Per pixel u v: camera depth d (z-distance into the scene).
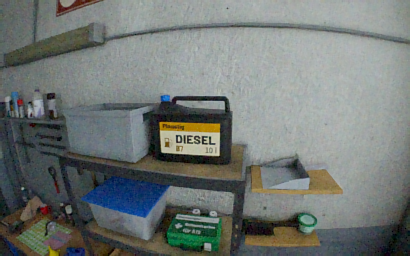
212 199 1.100
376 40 0.749
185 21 0.910
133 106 0.988
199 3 0.877
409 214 0.857
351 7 0.739
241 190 0.615
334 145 0.906
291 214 1.033
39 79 1.180
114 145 0.728
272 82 0.901
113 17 0.968
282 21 0.826
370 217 0.946
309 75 0.859
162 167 0.707
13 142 1.962
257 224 0.944
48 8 1.040
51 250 0.984
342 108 0.860
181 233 0.821
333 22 0.777
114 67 1.034
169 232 0.823
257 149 0.989
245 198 1.060
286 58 0.863
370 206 0.933
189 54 0.945
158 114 0.725
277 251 1.111
